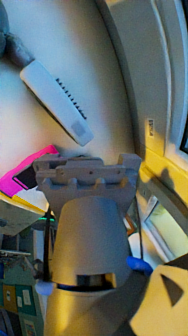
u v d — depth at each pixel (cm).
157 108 9.7
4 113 10.5
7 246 153.8
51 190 6.3
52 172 6.7
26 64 6.9
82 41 7.6
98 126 18.3
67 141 18.1
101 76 12.2
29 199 23.9
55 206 7.3
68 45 7.6
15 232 35.9
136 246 58.5
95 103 15.2
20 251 114.1
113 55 10.0
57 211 7.8
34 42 5.7
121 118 18.6
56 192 6.4
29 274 99.5
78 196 6.7
